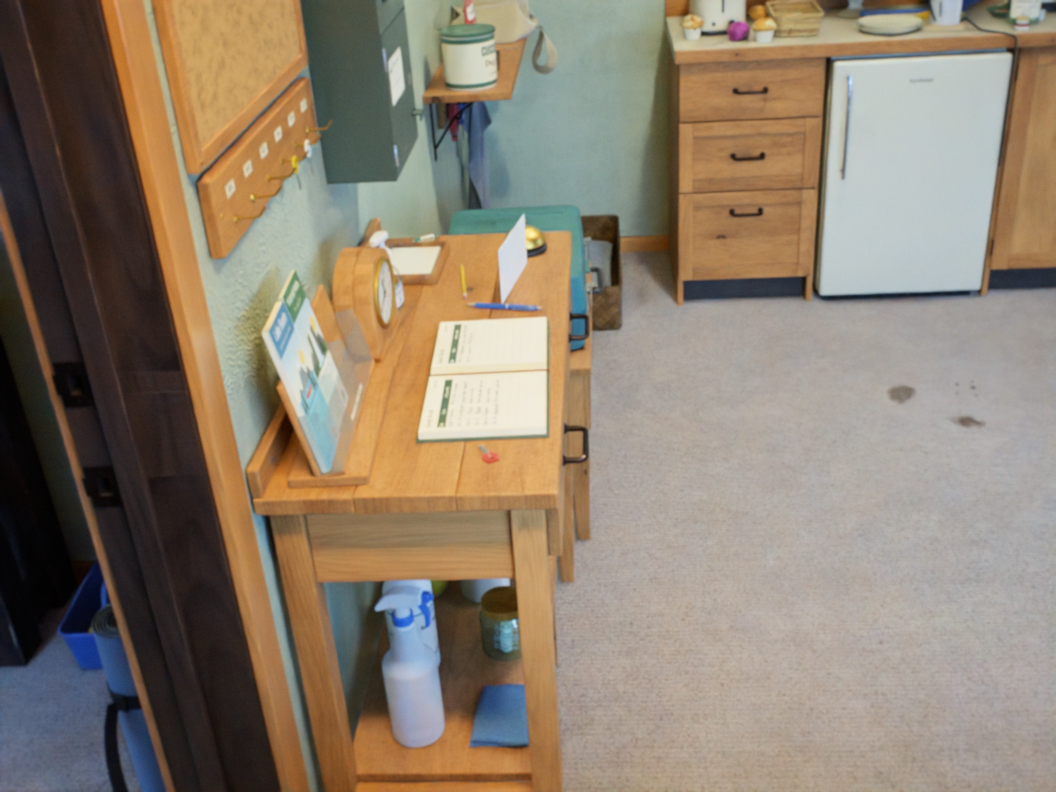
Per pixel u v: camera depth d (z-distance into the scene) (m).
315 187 1.926
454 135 3.449
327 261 1.995
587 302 2.662
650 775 2.177
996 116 3.657
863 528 2.834
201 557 1.427
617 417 3.396
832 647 2.461
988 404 3.333
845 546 2.773
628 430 3.325
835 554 2.748
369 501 1.516
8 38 1.119
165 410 1.327
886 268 3.920
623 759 2.216
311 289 1.881
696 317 3.982
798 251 3.941
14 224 1.226
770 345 3.756
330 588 1.947
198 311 1.312
